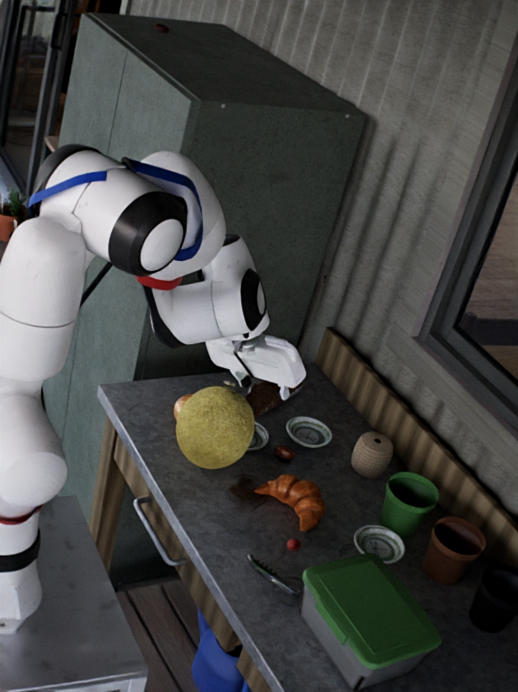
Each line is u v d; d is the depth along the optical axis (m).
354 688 1.257
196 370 2.041
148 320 1.892
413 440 1.764
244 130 1.727
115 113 1.957
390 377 1.886
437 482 1.708
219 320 1.382
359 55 1.865
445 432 1.737
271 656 1.290
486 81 1.539
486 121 1.552
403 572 1.519
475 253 1.669
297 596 1.406
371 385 1.870
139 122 1.844
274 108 1.729
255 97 1.748
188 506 1.536
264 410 1.817
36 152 4.063
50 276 0.992
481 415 1.628
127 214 0.991
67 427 2.405
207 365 2.048
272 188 1.844
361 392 1.902
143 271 1.024
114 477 1.851
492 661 1.374
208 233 1.167
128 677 1.251
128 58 1.878
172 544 1.575
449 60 1.619
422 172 1.731
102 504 1.882
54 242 0.987
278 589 1.417
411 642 1.251
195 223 1.137
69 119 2.231
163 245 1.011
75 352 2.294
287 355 1.507
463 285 1.705
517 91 1.506
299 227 1.942
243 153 1.758
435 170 1.711
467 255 1.688
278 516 1.571
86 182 1.016
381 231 1.867
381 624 1.268
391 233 1.823
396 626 1.271
